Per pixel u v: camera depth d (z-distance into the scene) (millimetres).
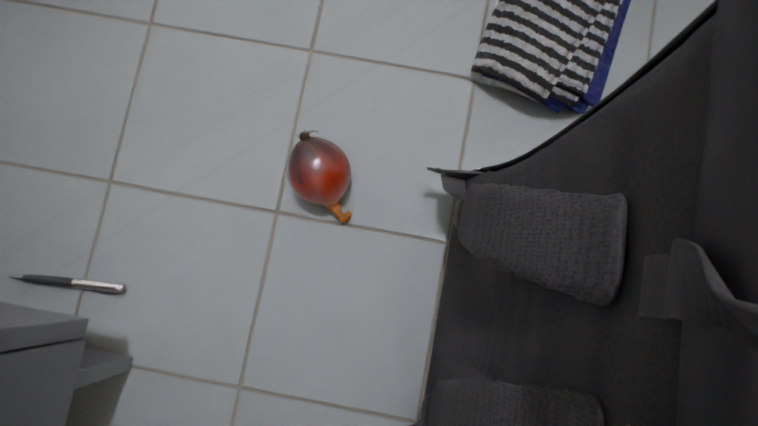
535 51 541
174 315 557
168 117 586
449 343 459
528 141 578
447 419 307
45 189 576
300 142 521
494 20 560
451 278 484
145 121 585
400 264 562
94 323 557
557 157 330
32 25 602
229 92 589
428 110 584
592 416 206
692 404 143
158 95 589
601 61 568
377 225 568
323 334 553
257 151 580
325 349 551
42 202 574
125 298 560
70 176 579
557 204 255
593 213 232
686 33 209
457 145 579
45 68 595
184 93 589
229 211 571
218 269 563
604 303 216
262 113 585
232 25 599
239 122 584
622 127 243
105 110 588
